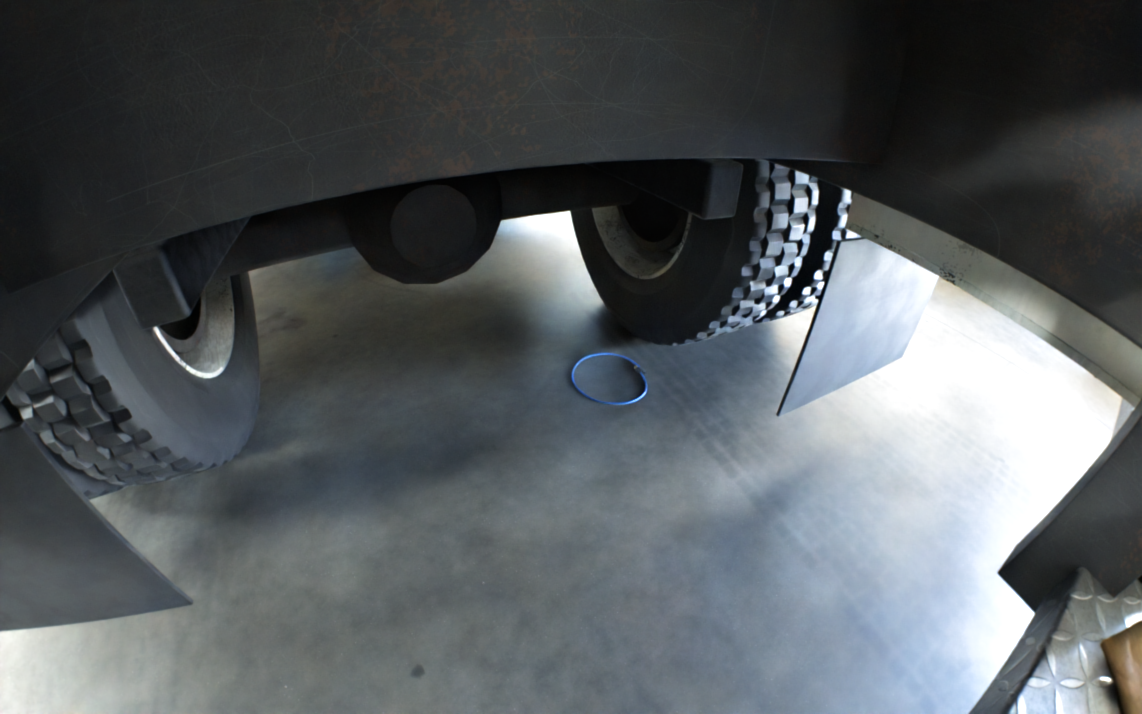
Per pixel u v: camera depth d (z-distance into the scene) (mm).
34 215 133
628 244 1550
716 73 250
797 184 907
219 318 1135
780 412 920
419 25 177
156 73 135
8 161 112
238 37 145
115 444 586
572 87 225
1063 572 236
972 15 224
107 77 124
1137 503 175
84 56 112
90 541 402
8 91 96
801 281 1182
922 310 1009
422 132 209
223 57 147
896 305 911
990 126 252
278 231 920
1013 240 263
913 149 327
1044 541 258
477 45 194
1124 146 153
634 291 1433
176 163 162
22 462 309
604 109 239
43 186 130
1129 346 315
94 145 136
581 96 230
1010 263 271
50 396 477
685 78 245
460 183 940
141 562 458
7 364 136
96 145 137
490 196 1034
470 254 1070
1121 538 186
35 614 402
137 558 451
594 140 249
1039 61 191
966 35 237
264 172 186
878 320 905
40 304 168
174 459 702
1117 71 136
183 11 126
